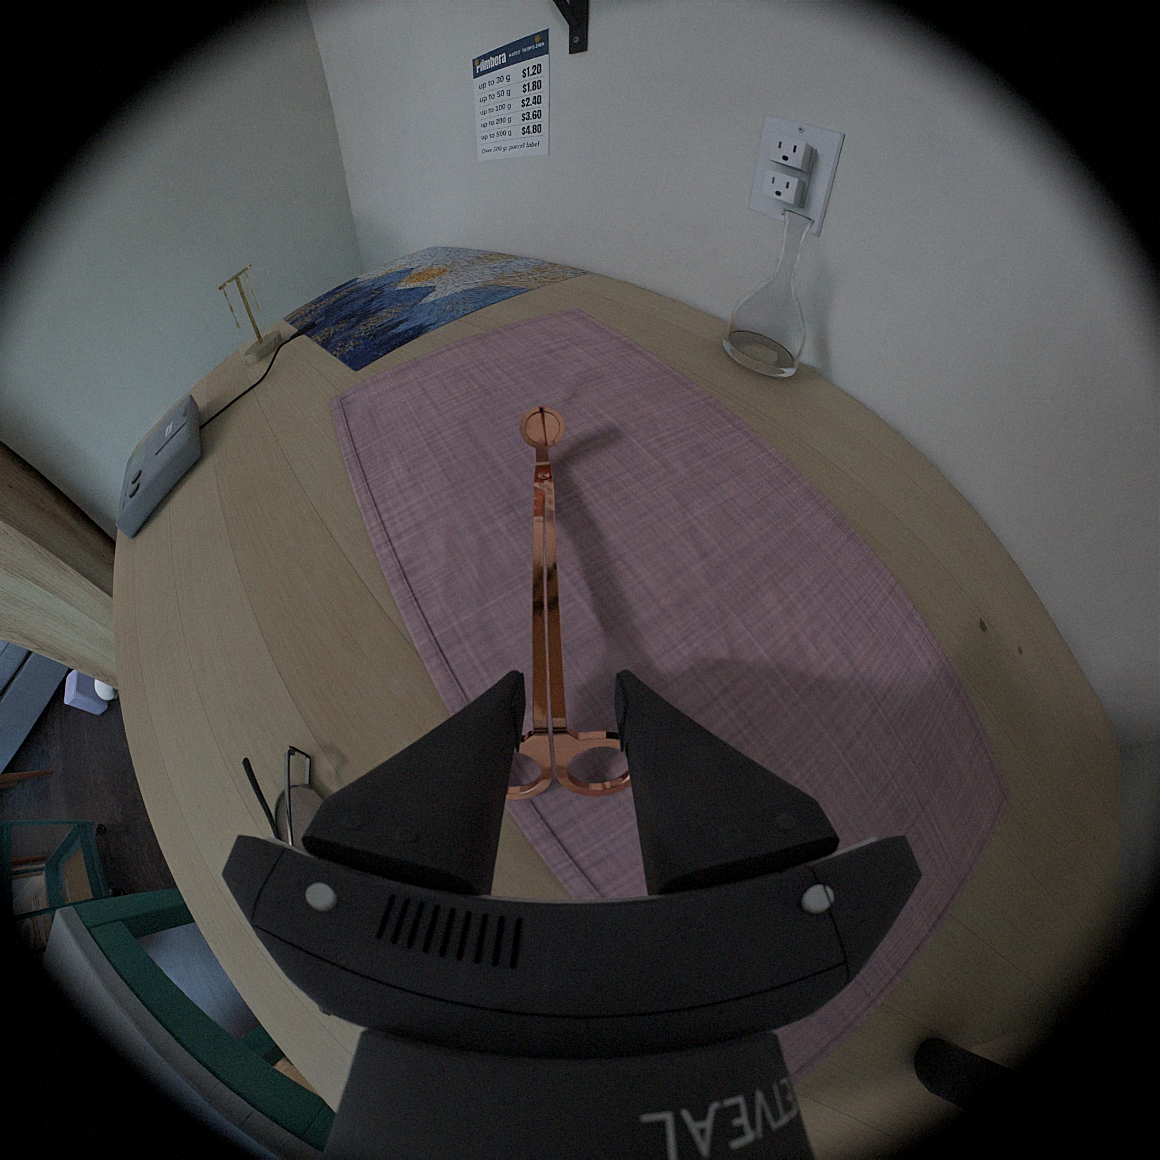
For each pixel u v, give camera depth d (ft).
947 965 0.205
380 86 0.633
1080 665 0.483
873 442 0.807
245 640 0.527
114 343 0.871
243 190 0.915
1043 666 0.489
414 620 0.551
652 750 0.293
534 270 1.241
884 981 0.228
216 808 0.374
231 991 1.053
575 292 1.114
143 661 0.473
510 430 0.736
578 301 1.071
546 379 0.822
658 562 0.603
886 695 0.496
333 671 0.516
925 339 0.604
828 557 0.617
